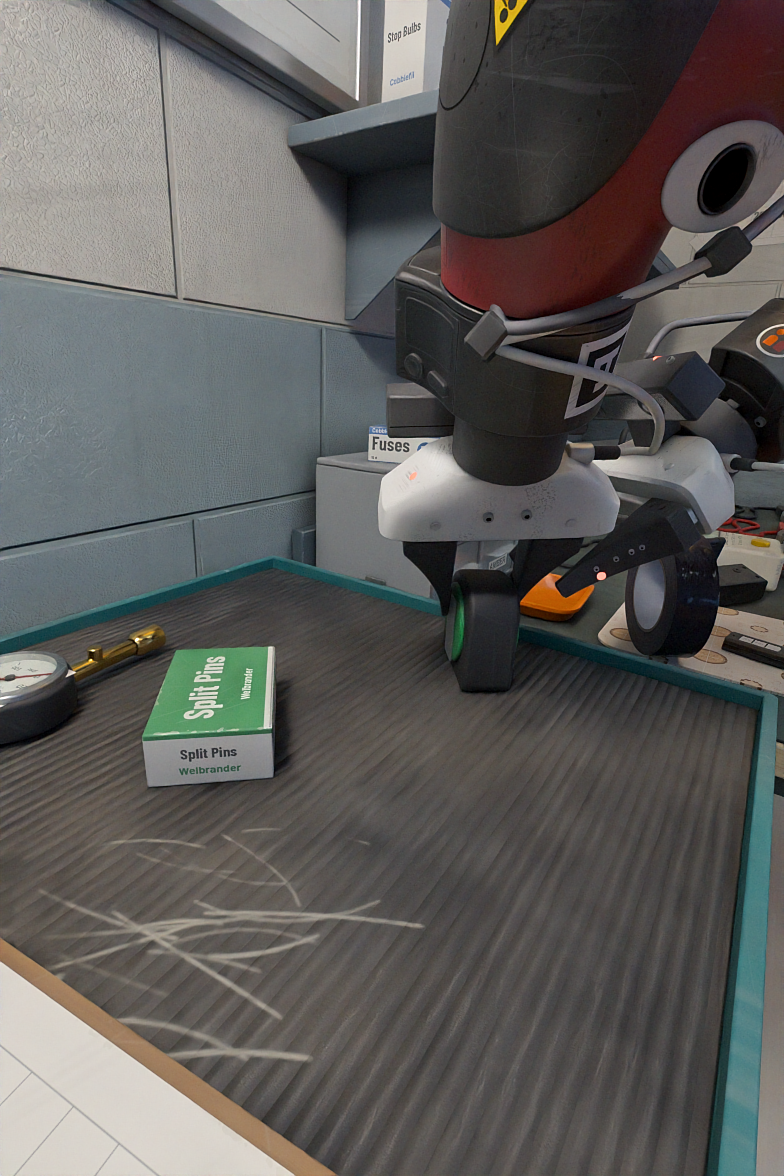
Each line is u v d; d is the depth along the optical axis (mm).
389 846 248
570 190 177
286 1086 163
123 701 346
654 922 219
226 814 262
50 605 483
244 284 573
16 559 452
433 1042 175
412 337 267
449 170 196
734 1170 142
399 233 635
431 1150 151
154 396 519
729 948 210
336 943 205
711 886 236
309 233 628
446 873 236
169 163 483
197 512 587
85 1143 144
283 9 521
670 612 531
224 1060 168
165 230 493
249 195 555
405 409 338
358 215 658
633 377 350
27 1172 139
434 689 377
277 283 607
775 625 689
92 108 426
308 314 654
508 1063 171
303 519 726
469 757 310
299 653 416
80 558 496
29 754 295
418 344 267
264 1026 177
